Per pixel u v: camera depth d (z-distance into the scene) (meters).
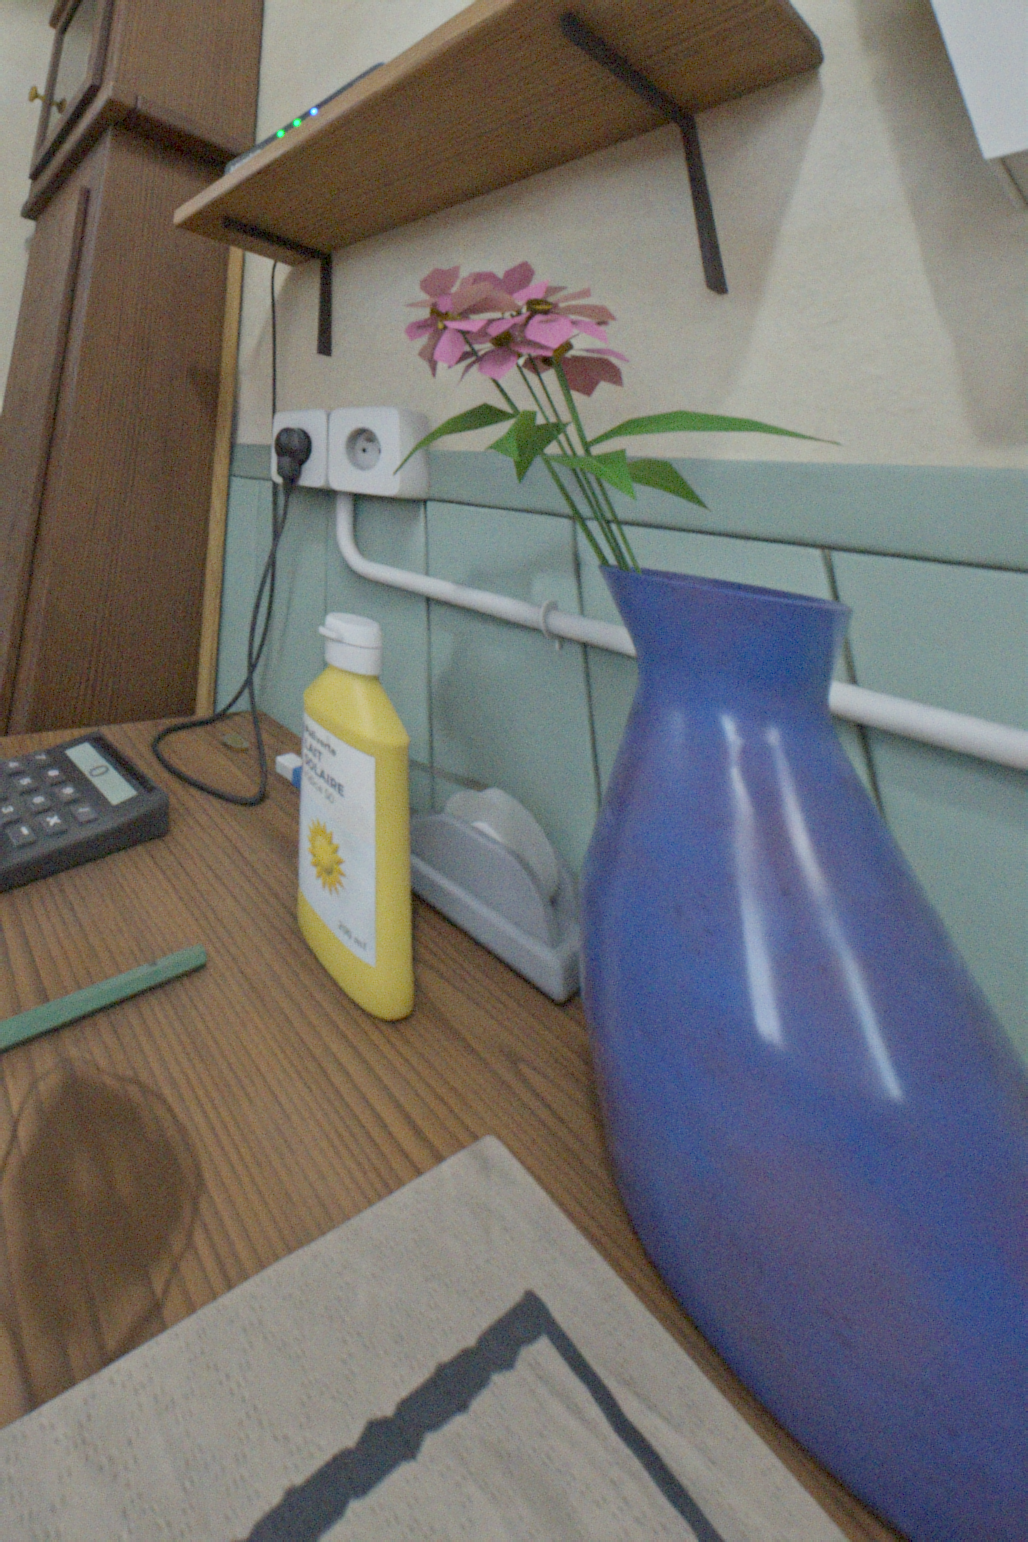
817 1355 0.142
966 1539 0.127
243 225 0.587
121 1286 0.158
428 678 0.439
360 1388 0.144
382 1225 0.177
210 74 0.810
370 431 0.508
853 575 0.267
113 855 0.330
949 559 0.245
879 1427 0.135
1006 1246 0.134
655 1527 0.129
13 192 1.160
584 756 0.341
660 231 0.371
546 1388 0.148
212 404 0.739
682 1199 0.166
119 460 0.661
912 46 0.291
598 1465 0.137
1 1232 0.166
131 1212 0.173
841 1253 0.142
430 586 0.432
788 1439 0.145
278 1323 0.153
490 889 0.298
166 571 0.663
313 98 0.751
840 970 0.159
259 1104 0.208
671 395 0.348
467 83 0.356
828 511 0.277
